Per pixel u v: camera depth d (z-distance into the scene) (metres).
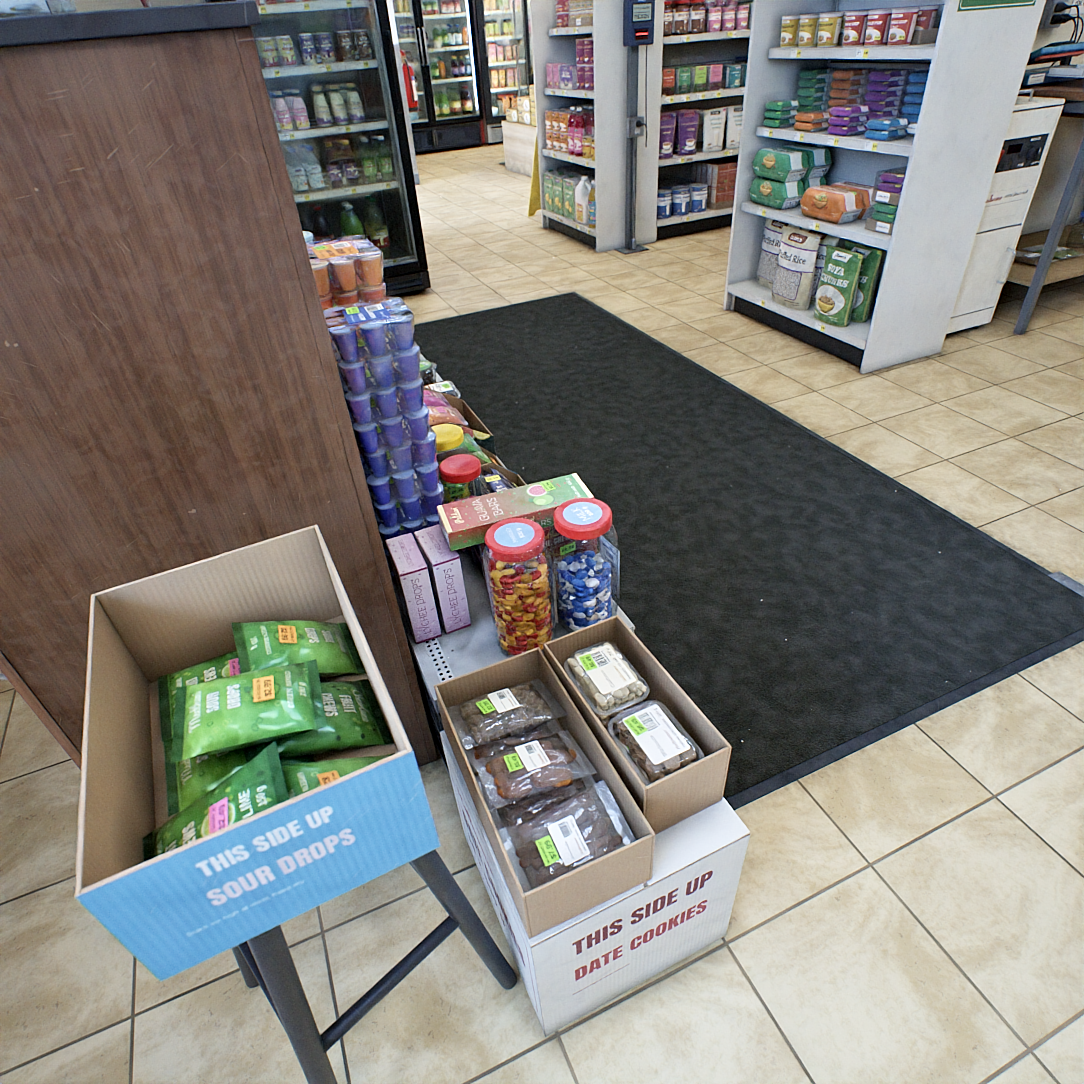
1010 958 1.061
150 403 0.829
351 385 1.095
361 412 1.121
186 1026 1.063
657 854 0.908
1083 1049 0.963
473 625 1.287
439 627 1.255
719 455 2.318
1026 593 1.694
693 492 2.149
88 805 0.537
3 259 0.697
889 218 2.539
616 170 4.219
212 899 0.537
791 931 1.116
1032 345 2.877
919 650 1.570
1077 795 1.268
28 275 0.713
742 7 4.053
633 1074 0.977
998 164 2.551
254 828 0.516
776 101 2.871
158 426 0.847
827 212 2.730
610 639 1.121
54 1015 1.086
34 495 0.832
